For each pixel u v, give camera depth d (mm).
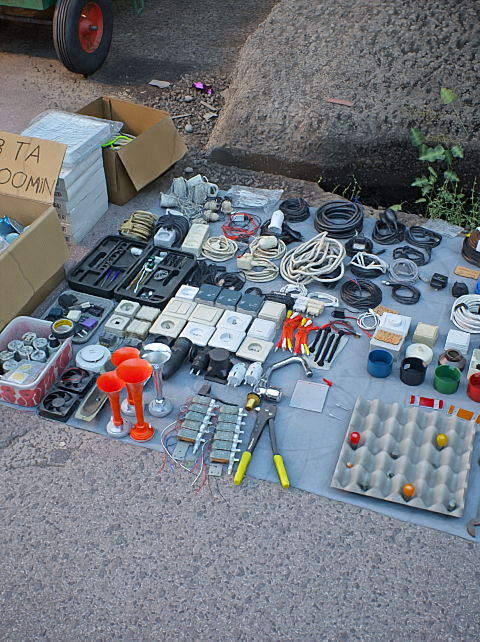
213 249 2687
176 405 2194
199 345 2337
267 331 2355
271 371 2270
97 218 2861
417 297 2505
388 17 3396
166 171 3109
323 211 2804
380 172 3006
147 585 1791
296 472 2020
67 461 2060
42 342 2307
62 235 2504
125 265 2647
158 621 1727
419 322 2393
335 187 3072
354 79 3087
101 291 2525
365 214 2889
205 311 2437
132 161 2854
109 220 2872
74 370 2273
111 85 3705
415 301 2504
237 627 1715
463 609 1739
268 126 3037
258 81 3154
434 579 1794
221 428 2093
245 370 2257
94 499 1967
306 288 2568
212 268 2618
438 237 2760
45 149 2482
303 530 1895
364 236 2778
